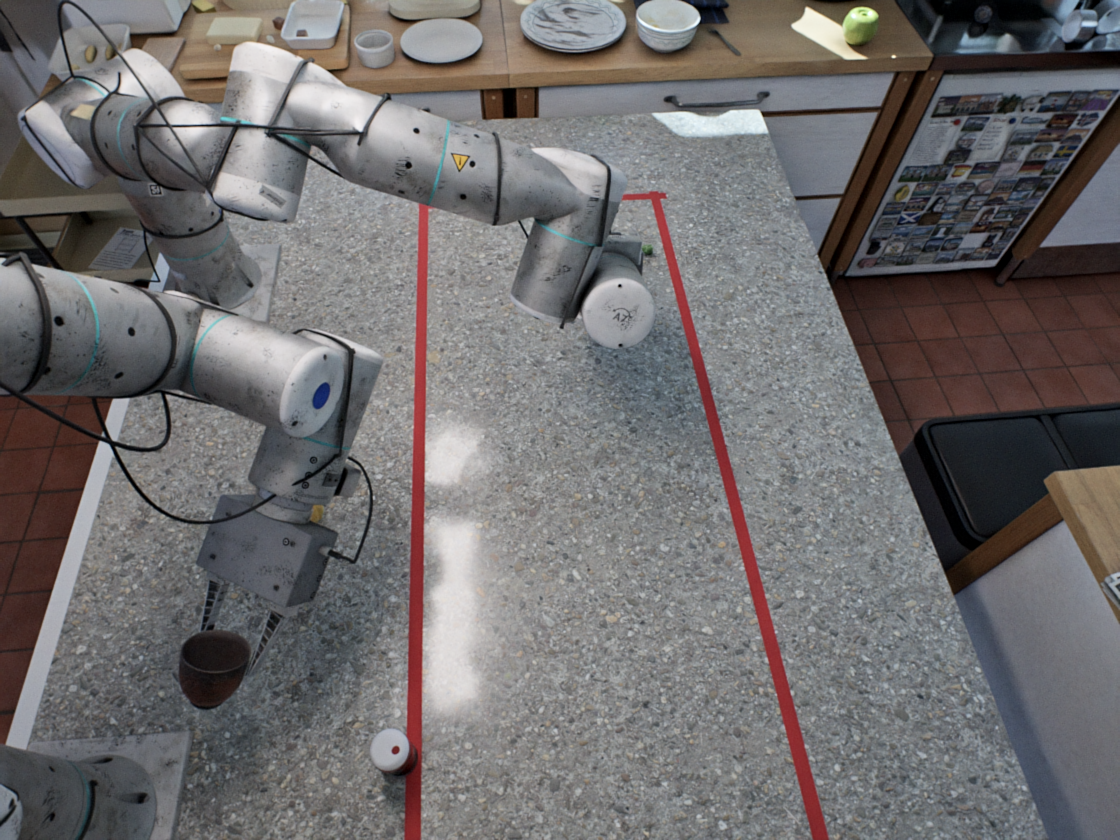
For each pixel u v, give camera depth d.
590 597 1.028
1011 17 1.843
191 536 1.070
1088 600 1.065
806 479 1.141
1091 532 1.030
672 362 1.268
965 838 0.867
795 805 0.884
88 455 2.103
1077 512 1.048
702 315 1.330
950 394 2.276
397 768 0.833
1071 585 1.096
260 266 1.363
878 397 2.265
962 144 2.007
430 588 1.032
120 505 1.097
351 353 0.778
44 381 0.537
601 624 1.007
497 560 1.057
